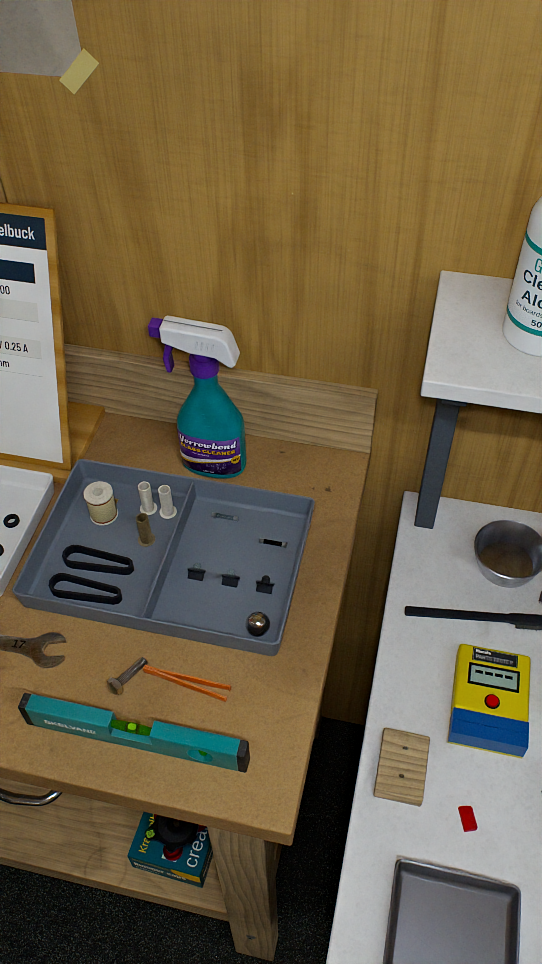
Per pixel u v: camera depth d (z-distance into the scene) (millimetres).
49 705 819
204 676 880
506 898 807
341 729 1736
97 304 1011
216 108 788
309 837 1599
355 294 913
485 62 703
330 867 1564
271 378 1025
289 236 876
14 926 1509
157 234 913
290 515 1009
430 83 726
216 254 915
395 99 743
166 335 903
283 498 997
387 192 813
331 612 927
